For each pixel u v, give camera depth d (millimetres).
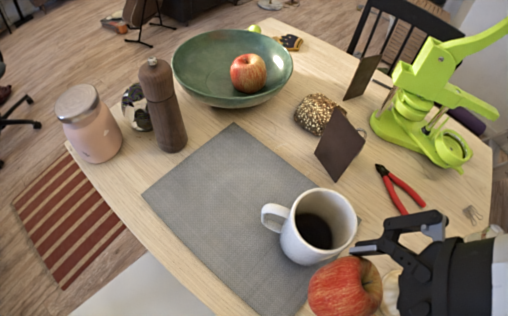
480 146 526
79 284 862
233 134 456
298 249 278
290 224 276
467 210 405
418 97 419
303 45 670
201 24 2105
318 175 430
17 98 1434
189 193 382
